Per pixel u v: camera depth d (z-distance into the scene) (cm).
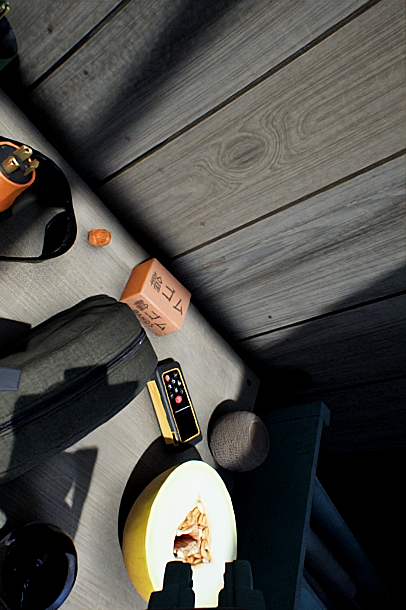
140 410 72.4
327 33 57.5
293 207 71.2
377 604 110.9
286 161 67.2
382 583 104.9
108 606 61.2
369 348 85.1
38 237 67.7
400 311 78.4
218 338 90.3
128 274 78.0
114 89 67.2
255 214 73.7
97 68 66.0
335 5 55.0
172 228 79.5
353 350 86.4
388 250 71.9
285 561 74.0
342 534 96.1
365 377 89.9
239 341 92.9
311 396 97.1
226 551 65.1
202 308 89.5
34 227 67.7
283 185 69.5
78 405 49.8
